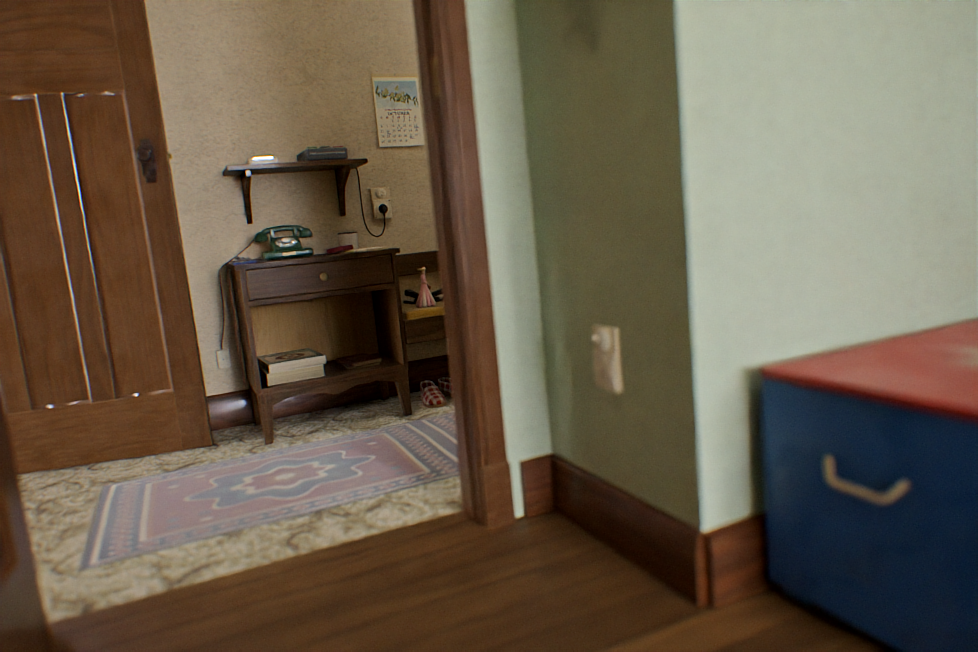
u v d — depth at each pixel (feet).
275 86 9.769
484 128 5.569
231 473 7.855
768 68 4.258
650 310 4.563
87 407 8.595
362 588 5.072
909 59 4.764
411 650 4.271
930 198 4.991
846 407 3.770
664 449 4.643
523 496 6.013
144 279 8.593
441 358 11.143
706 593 4.461
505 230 5.731
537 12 5.293
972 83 5.060
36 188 8.217
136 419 8.735
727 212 4.234
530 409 5.990
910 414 3.440
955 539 3.324
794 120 4.386
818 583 4.123
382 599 4.895
